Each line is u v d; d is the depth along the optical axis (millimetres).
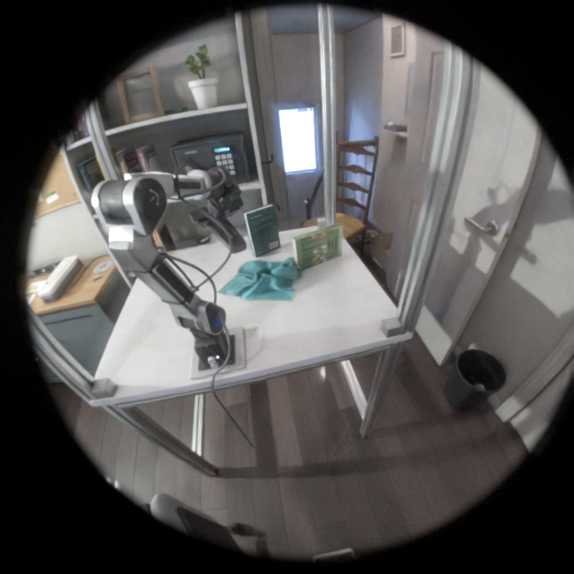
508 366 1125
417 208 1450
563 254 776
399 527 871
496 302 1158
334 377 1482
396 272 1863
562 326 815
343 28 3180
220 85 1008
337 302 733
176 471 1097
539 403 962
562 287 801
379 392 845
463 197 1058
